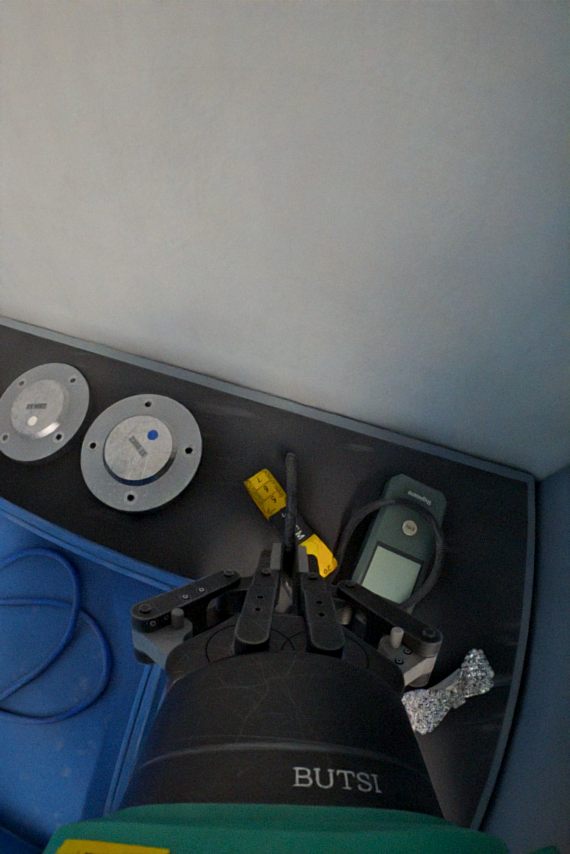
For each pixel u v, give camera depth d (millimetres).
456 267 177
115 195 192
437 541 240
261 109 132
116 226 215
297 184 164
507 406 258
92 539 252
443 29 82
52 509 259
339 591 155
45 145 162
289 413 327
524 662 243
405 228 168
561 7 54
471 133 115
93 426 288
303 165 154
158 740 55
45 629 201
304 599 137
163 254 229
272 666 71
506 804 154
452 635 238
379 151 137
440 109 111
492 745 188
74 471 278
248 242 204
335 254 195
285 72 115
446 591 257
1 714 154
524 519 293
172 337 314
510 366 223
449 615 247
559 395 227
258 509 280
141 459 274
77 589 214
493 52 82
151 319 299
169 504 270
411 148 131
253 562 259
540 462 309
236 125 142
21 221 225
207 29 100
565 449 278
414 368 258
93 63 116
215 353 317
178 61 115
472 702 209
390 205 159
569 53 68
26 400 289
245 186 171
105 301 293
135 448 278
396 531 257
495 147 116
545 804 123
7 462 272
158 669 155
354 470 305
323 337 259
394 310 218
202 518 272
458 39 83
